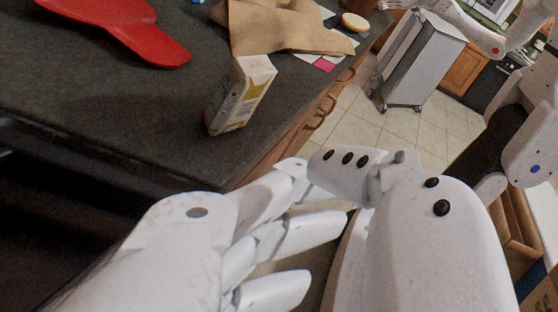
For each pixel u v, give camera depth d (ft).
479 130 7.419
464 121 7.351
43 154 0.527
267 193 0.211
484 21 9.624
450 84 7.903
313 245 0.295
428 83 5.932
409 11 5.670
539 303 2.637
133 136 0.727
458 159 2.124
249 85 0.826
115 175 0.561
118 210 0.609
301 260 2.553
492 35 2.772
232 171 0.796
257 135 0.943
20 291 0.460
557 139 1.664
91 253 0.537
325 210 0.323
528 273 3.417
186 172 0.729
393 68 5.124
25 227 0.518
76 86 0.750
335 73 1.571
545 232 3.625
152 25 1.052
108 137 0.694
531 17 2.452
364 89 5.780
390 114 5.541
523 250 3.229
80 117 0.695
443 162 5.192
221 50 1.193
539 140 1.621
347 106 4.944
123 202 0.561
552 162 1.732
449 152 5.612
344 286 1.919
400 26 5.690
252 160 0.880
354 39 2.152
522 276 3.468
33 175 0.527
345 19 2.171
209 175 0.753
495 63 7.853
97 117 0.717
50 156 0.530
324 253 2.713
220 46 1.211
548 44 1.942
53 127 0.652
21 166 0.520
